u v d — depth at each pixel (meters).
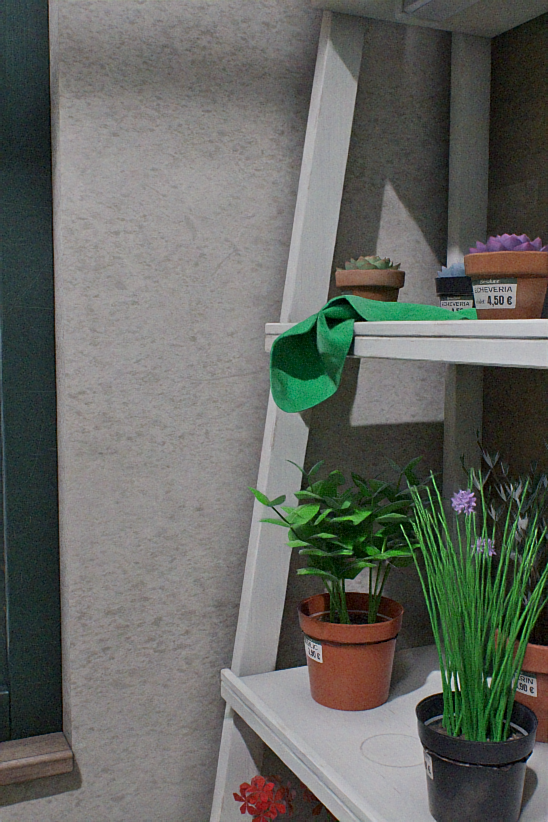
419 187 1.039
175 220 0.922
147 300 0.917
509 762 0.635
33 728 0.952
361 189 1.008
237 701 0.887
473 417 1.037
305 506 0.832
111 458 0.916
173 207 0.920
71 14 0.863
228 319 0.956
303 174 0.938
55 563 0.947
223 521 0.973
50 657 0.953
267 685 0.917
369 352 0.725
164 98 0.907
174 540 0.952
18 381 0.915
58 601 0.952
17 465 0.922
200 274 0.938
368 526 0.882
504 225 1.039
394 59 1.011
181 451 0.946
